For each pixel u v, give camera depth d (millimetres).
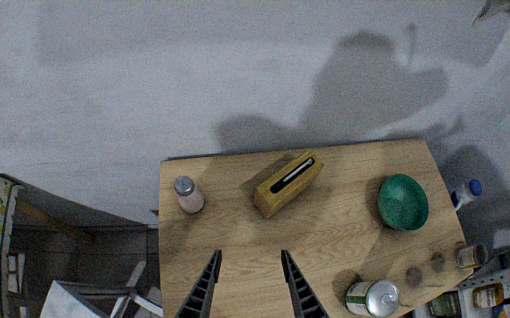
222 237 496
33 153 464
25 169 515
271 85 439
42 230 1046
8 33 204
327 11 314
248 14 305
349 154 640
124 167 605
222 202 537
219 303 423
